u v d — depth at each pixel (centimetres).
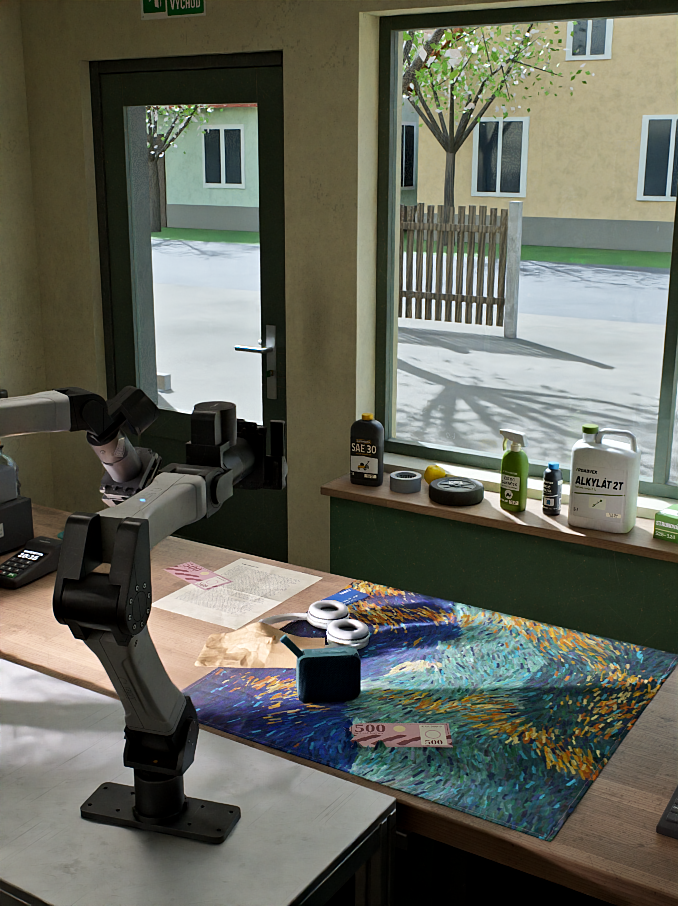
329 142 368.6
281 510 423.2
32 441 465.6
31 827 137.4
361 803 142.8
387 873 145.8
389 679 180.5
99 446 175.0
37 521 257.2
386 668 184.4
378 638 195.7
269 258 399.6
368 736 162.7
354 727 165.2
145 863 130.6
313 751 158.8
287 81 371.8
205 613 206.3
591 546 325.4
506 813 144.1
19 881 127.3
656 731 164.9
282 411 412.2
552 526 330.6
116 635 119.0
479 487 352.8
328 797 144.1
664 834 139.4
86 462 465.3
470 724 166.4
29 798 143.6
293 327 393.4
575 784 150.7
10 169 434.9
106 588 117.8
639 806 145.9
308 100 369.2
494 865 172.4
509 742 161.4
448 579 354.5
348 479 377.2
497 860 140.6
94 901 123.9
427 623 202.0
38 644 193.1
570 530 327.2
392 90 368.3
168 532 129.9
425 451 391.2
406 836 147.9
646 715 169.6
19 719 163.5
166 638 195.7
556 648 192.0
